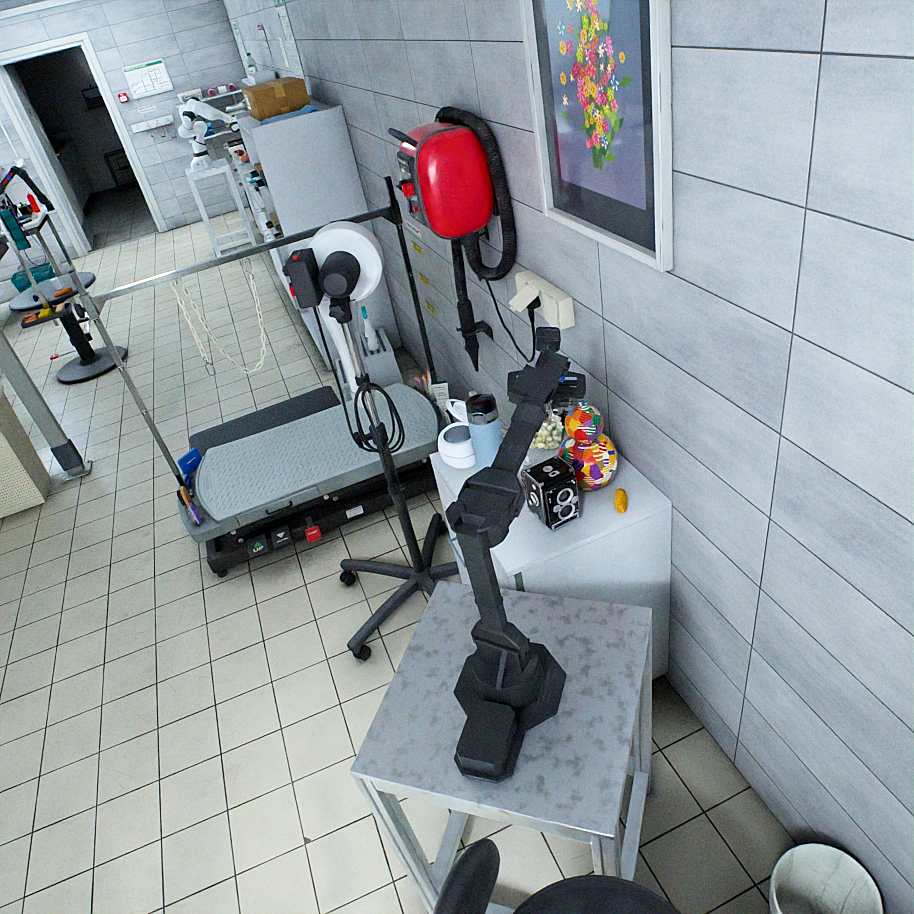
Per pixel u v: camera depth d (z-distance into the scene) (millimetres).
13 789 2161
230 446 3096
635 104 1204
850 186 860
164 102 7239
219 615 2658
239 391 4184
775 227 1011
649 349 1495
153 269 6699
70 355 5217
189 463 3018
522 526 1666
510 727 1178
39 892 1870
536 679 1243
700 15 989
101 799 2083
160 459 3697
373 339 3682
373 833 1865
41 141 7201
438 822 1861
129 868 1890
